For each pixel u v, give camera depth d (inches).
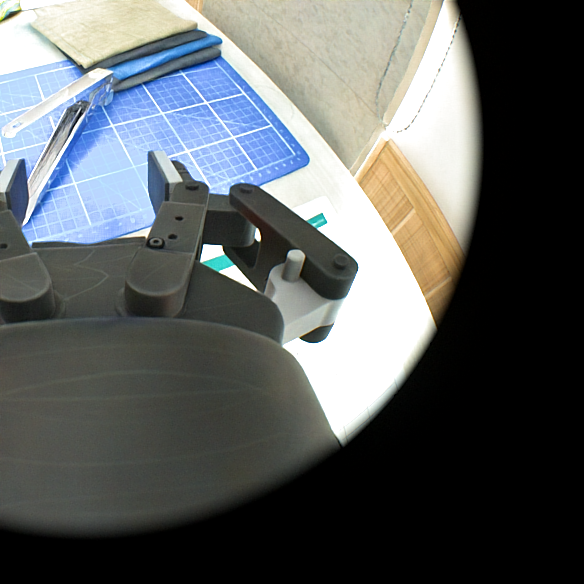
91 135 12.75
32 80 14.98
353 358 6.43
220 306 2.62
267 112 13.34
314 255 2.95
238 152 12.00
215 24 21.39
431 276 8.61
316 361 6.72
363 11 10.26
